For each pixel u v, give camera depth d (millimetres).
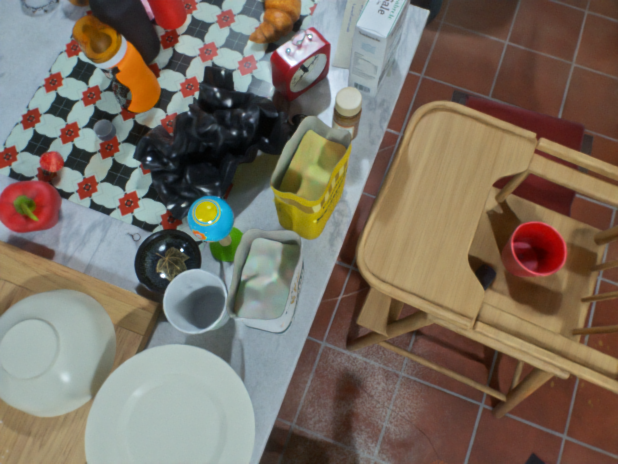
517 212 1065
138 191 771
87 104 815
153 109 813
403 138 890
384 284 813
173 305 639
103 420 584
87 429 577
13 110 814
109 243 749
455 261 837
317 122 636
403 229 853
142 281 693
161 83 827
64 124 805
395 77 833
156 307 697
